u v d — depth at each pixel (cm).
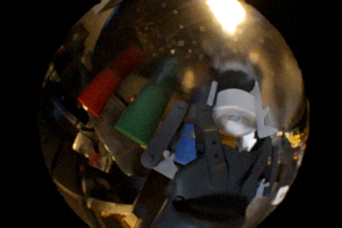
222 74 10.2
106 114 29.8
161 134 7.2
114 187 49.2
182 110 8.1
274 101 8.2
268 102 9.1
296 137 5.9
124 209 30.8
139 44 10.4
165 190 45.7
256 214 12.8
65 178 63.5
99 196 30.4
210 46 7.9
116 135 33.1
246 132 10.1
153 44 10.0
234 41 6.1
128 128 13.2
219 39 6.7
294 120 6.7
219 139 6.4
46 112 105.6
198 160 6.5
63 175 63.6
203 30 6.6
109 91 17.7
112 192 44.6
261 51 5.0
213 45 7.6
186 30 7.2
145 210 40.9
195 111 8.6
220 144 6.3
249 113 7.5
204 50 8.6
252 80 8.5
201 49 8.7
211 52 8.5
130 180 47.1
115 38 9.8
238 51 6.7
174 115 7.9
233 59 7.8
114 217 41.4
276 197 9.5
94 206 18.6
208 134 6.6
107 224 34.9
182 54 10.2
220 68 9.7
